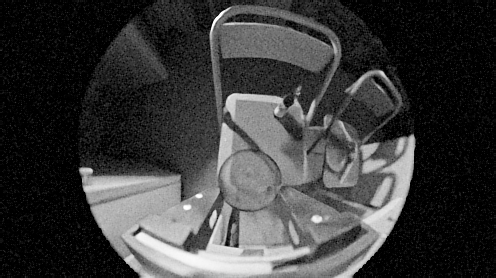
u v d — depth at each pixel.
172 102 0.893
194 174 0.789
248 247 0.659
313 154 0.855
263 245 0.690
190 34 1.000
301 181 0.367
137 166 0.516
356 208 0.425
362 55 0.882
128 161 0.528
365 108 1.044
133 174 0.356
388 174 0.248
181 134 0.841
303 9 0.466
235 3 0.614
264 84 0.957
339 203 0.621
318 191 0.688
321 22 0.536
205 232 0.051
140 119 0.850
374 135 0.963
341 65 1.204
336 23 0.450
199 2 0.532
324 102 0.967
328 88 1.019
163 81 0.943
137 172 0.411
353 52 0.961
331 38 0.129
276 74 0.993
